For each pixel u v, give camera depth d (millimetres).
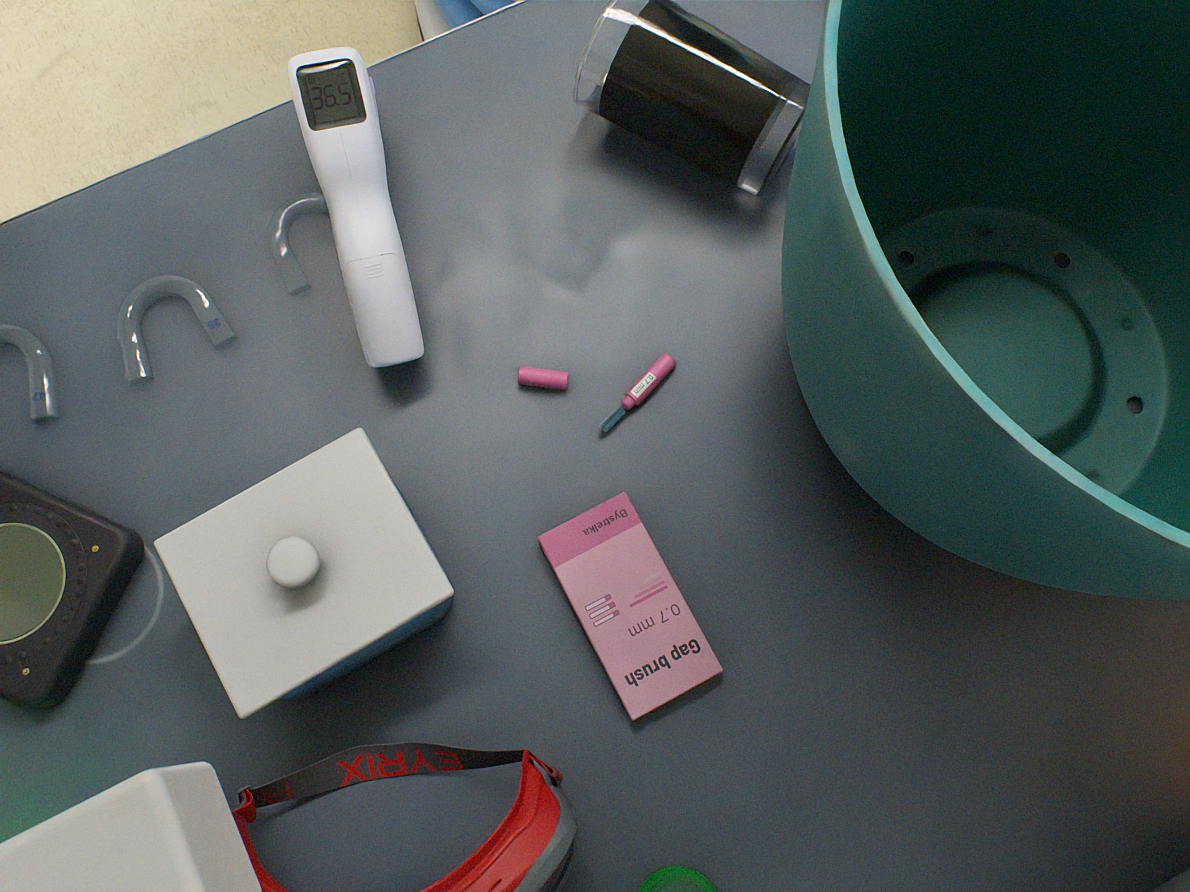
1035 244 536
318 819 464
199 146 556
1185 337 512
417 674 481
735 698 479
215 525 434
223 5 1496
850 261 294
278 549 413
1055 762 471
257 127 559
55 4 1495
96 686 479
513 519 501
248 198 548
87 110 1448
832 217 300
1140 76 472
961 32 451
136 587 492
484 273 536
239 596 426
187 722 475
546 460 509
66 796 466
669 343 526
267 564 413
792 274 378
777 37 576
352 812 465
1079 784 469
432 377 521
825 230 312
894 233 536
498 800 466
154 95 1455
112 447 510
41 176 1420
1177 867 460
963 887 457
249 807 438
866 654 484
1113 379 516
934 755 472
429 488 505
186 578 428
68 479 506
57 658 464
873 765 471
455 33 576
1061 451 504
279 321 529
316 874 458
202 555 431
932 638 486
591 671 482
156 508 502
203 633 422
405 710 477
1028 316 514
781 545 498
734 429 514
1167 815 465
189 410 516
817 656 484
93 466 508
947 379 270
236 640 421
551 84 567
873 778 469
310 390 519
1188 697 479
